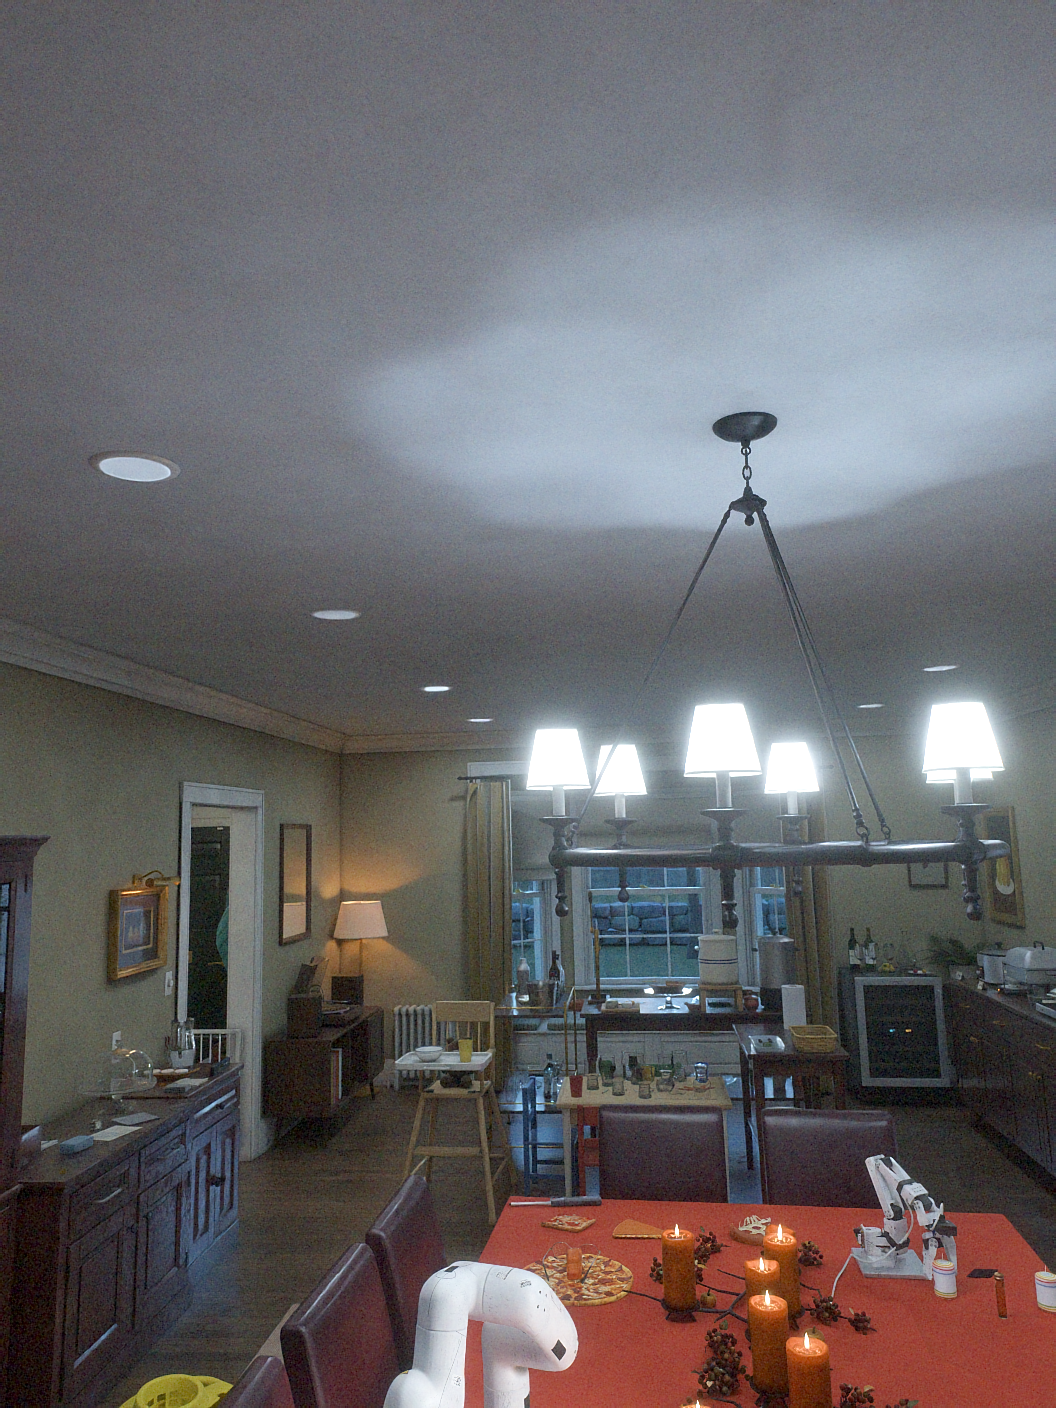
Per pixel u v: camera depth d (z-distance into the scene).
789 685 6.175
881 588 3.749
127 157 1.321
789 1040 5.558
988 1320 2.432
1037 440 2.359
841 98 1.248
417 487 2.548
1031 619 4.390
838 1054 5.196
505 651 4.811
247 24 1.116
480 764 8.367
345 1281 2.185
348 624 4.128
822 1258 2.742
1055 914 6.502
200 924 8.475
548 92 1.222
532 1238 2.954
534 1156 5.753
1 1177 3.345
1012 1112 5.861
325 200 1.412
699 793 8.716
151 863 5.165
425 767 8.433
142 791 5.097
